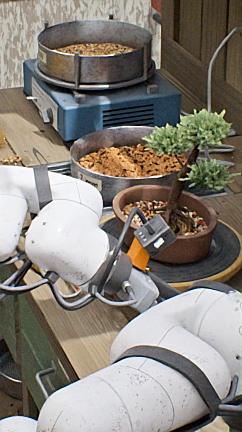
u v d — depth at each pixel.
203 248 1.948
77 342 1.840
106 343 1.837
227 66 2.714
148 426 1.038
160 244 1.441
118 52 2.693
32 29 3.948
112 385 1.034
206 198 2.308
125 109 2.538
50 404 1.022
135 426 1.028
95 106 2.513
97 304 1.944
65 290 1.986
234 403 1.145
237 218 2.223
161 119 2.580
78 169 2.309
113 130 2.476
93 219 1.419
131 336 1.115
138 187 2.089
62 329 1.875
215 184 1.838
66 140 2.528
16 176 1.428
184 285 1.908
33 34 3.957
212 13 2.746
